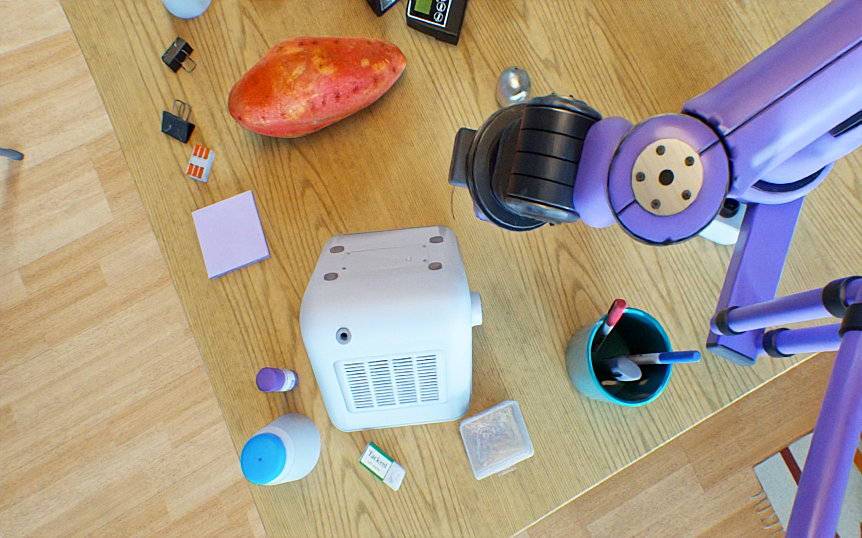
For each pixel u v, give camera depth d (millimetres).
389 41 671
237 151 653
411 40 671
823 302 378
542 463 604
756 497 1309
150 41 672
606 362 532
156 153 654
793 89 224
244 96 582
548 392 614
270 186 648
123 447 1333
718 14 672
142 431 1338
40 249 1398
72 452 1333
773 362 617
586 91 661
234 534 1305
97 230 1404
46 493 1322
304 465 564
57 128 1439
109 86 665
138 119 659
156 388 1351
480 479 602
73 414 1345
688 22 671
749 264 541
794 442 1323
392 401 573
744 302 536
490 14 674
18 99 1449
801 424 1330
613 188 239
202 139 656
